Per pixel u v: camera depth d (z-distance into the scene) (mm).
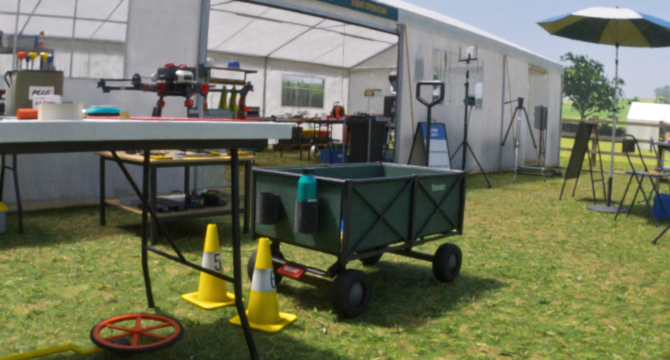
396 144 7230
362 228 2230
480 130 8916
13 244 2937
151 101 4636
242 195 5423
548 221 4608
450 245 2736
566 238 3932
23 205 3850
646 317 2156
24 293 2138
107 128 1254
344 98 15507
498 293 2544
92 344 1731
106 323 1765
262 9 10910
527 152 12265
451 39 8047
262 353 1812
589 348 1859
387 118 7153
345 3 6234
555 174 9086
